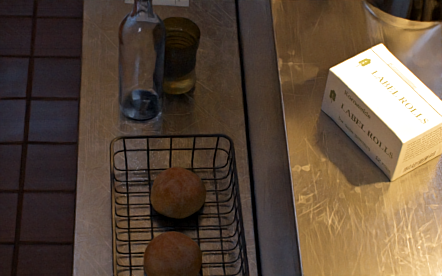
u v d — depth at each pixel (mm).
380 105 1405
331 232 1372
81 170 1820
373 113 1399
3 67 3180
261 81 1721
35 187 2918
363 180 1428
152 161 1842
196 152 1862
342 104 1450
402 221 1391
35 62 3203
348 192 1413
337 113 1470
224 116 1917
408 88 1427
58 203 2890
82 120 1888
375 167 1443
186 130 1891
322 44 1581
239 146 1877
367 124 1419
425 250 1365
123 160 1839
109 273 1697
